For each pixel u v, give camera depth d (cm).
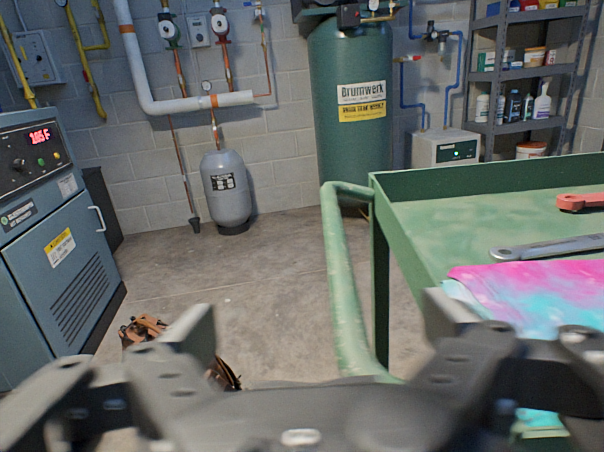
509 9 218.5
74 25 209.8
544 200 54.3
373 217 58.2
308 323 154.5
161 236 262.4
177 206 270.0
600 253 39.3
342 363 21.7
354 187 55.6
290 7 228.7
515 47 260.3
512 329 9.2
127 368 9.0
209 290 187.5
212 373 97.0
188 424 5.4
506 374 7.7
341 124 206.7
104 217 237.6
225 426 5.3
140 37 222.8
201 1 220.1
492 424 7.3
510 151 294.1
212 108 228.7
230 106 247.3
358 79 194.7
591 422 8.2
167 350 9.8
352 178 218.7
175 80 235.6
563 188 57.9
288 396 7.4
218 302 176.4
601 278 33.7
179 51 229.5
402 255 39.7
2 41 203.9
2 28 145.0
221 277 198.6
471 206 55.3
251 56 236.7
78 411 9.0
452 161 241.4
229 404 5.9
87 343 145.6
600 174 57.1
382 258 65.0
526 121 250.3
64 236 140.6
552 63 239.4
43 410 7.5
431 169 57.5
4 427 6.9
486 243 44.2
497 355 7.1
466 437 5.8
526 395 8.8
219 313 168.0
